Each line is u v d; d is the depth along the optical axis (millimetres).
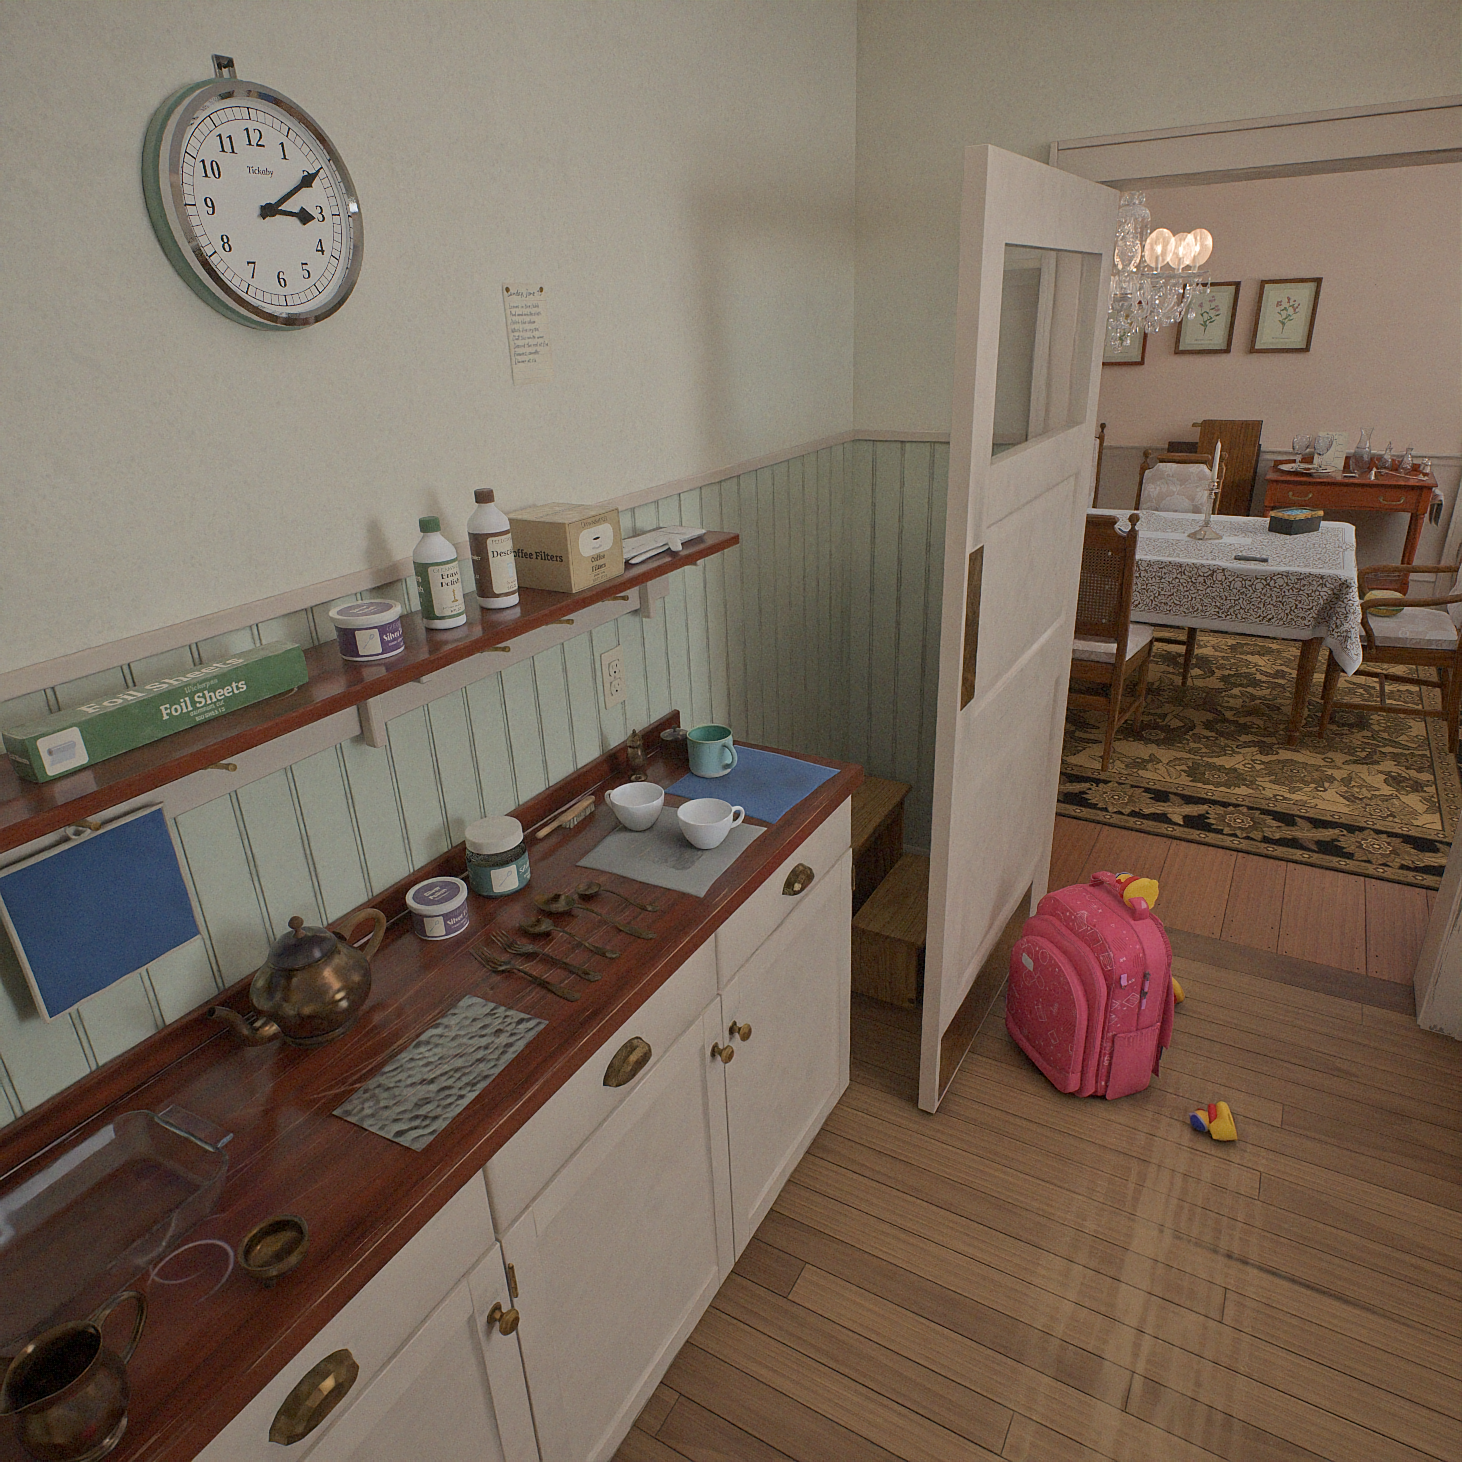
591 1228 1383
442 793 1579
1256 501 5867
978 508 1784
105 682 1094
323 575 1315
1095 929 2212
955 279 2434
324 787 1374
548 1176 1251
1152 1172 2127
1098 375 2417
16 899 1014
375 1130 1107
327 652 1286
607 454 1795
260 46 1124
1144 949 2186
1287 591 3745
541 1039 1239
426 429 1424
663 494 1954
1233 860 3279
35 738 928
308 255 1190
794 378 2367
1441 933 2441
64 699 1060
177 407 1112
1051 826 2908
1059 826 3534
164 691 1028
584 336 1687
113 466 1063
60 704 1057
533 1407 1313
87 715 971
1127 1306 1847
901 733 2974
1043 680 2482
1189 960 2797
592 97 1606
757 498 2310
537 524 1497
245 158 1104
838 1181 2137
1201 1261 1927
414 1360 1083
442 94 1351
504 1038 1242
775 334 2252
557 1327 1348
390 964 1396
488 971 1372
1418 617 4006
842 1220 2045
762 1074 1828
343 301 1226
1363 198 5123
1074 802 3678
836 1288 1904
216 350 1139
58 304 992
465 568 1537
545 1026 1261
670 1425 1681
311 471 1273
